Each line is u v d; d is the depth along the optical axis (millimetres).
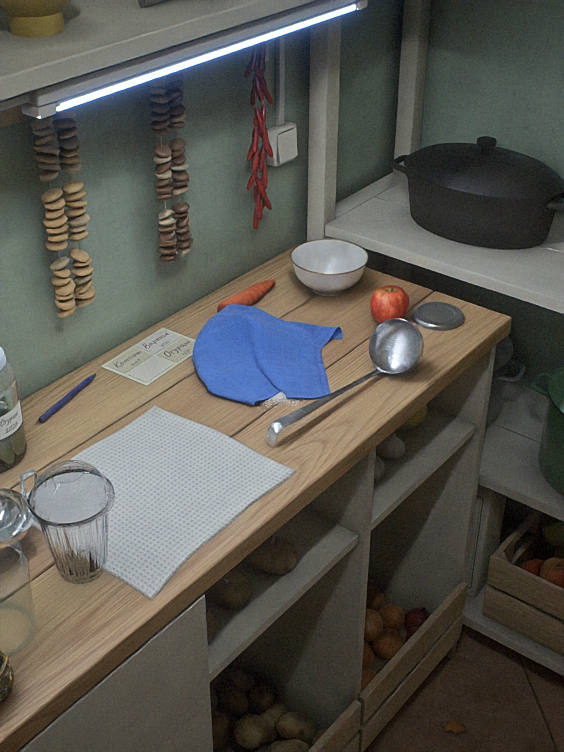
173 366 1658
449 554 2115
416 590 2226
